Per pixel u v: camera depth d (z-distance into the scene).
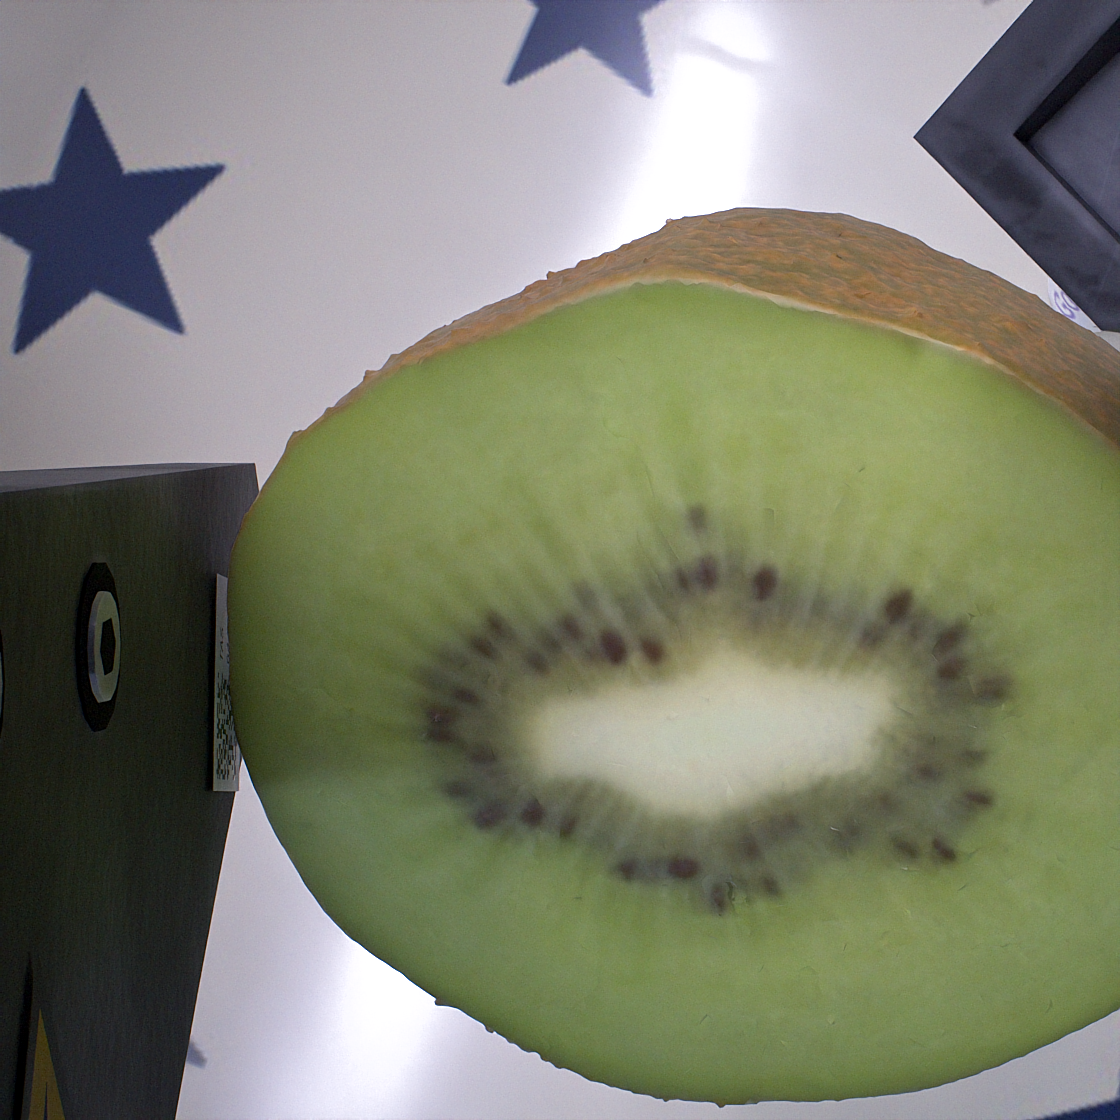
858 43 0.414
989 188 0.100
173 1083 0.128
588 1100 0.386
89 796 0.112
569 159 0.408
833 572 0.132
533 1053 0.387
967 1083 0.390
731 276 0.127
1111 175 0.101
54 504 0.106
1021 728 0.134
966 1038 0.145
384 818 0.146
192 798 0.135
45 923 0.104
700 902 0.144
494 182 0.406
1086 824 0.136
